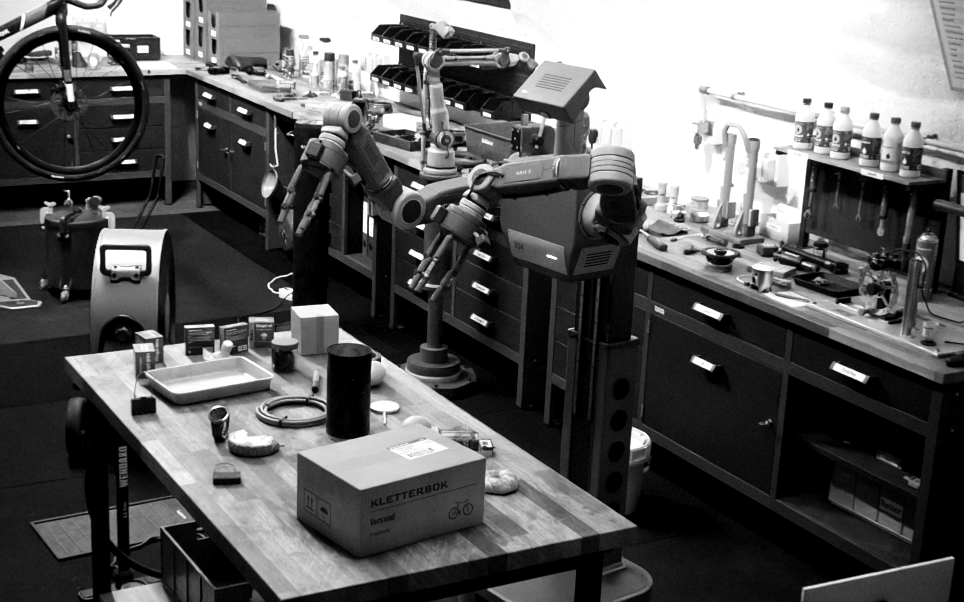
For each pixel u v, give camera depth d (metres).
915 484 4.280
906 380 4.156
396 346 6.761
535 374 6.023
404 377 3.784
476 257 6.232
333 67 8.521
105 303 5.281
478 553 2.828
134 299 5.293
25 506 4.949
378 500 2.777
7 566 4.529
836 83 5.155
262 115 8.172
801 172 5.513
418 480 2.826
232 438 3.256
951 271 4.946
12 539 4.708
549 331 5.780
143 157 9.153
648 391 5.245
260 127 8.213
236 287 7.567
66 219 7.096
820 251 5.150
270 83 8.624
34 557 4.594
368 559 2.784
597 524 2.976
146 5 9.600
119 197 9.458
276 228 8.291
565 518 2.998
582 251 3.636
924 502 4.140
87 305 7.159
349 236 7.413
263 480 3.118
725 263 4.925
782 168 5.561
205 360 3.790
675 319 5.063
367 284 7.739
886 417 4.237
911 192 4.824
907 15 4.693
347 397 3.317
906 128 4.934
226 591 3.649
